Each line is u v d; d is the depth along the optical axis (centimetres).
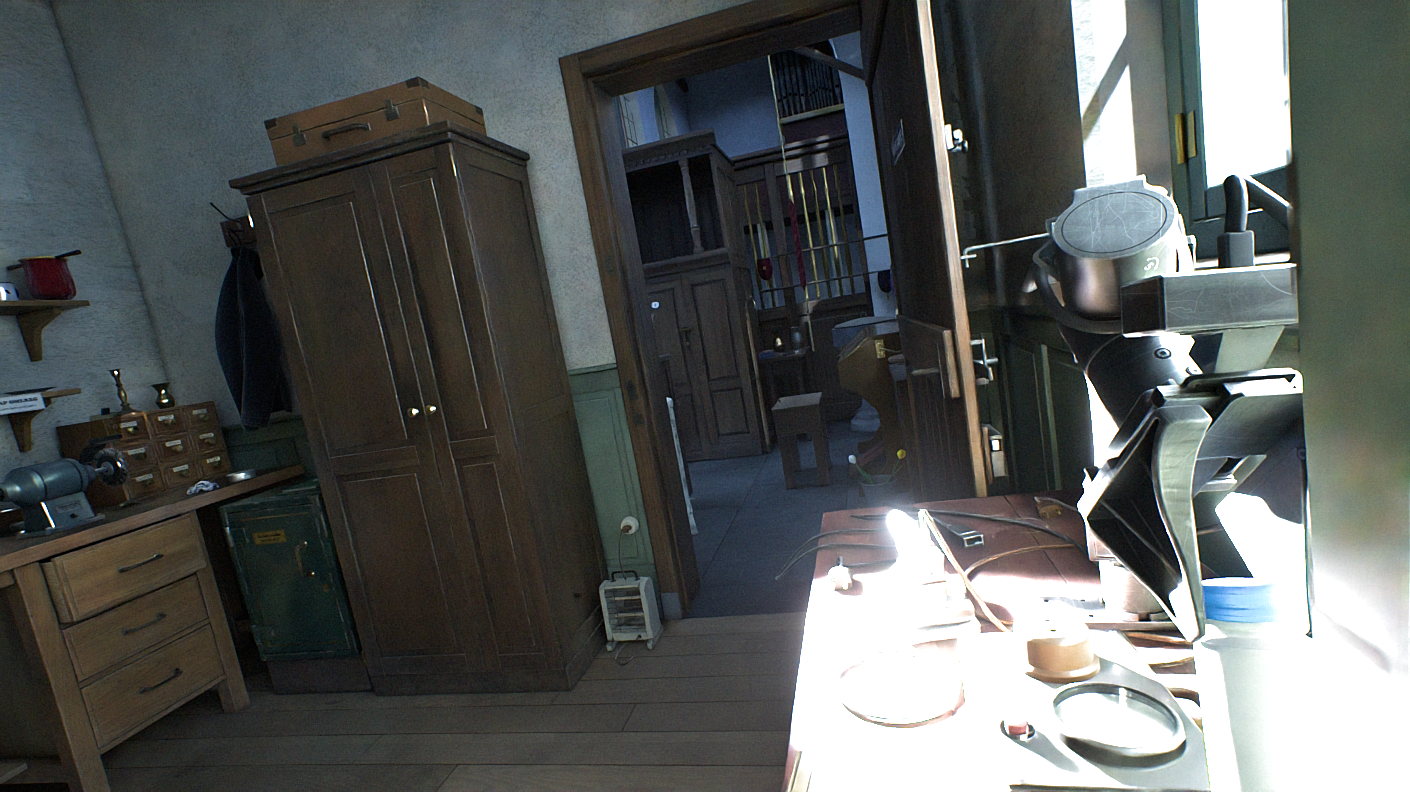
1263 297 28.8
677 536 272.0
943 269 130.9
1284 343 69.3
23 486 214.7
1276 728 30.7
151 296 304.0
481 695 236.4
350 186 213.2
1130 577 74.2
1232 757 31.9
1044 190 145.3
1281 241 90.0
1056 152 133.9
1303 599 33.1
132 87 286.7
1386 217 19.7
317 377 229.0
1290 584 33.8
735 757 180.2
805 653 82.9
